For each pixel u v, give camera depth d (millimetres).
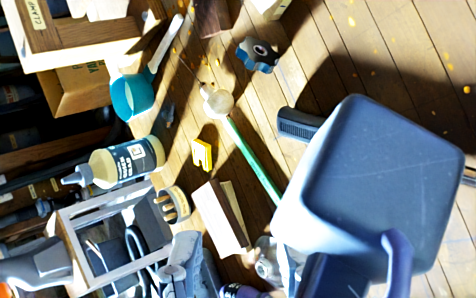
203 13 598
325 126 85
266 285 680
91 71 2266
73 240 2062
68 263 2058
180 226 835
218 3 579
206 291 819
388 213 71
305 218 73
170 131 775
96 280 2039
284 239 87
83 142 2865
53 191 2767
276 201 602
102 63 2314
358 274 83
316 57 501
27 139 4413
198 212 774
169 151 795
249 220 670
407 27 411
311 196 71
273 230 88
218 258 763
